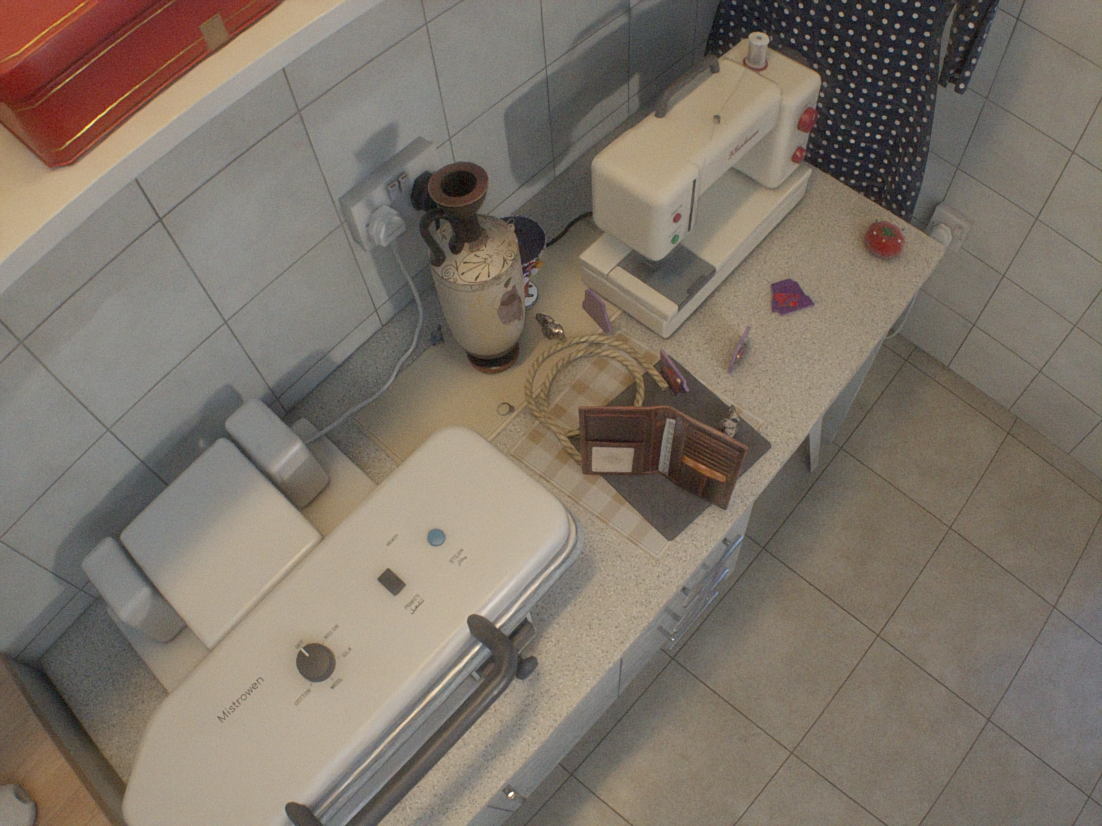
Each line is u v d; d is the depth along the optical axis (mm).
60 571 1000
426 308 1296
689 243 1241
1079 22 1177
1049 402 1880
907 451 1975
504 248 1021
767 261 1314
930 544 1861
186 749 813
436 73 1034
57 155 488
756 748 1670
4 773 872
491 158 1244
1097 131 1302
